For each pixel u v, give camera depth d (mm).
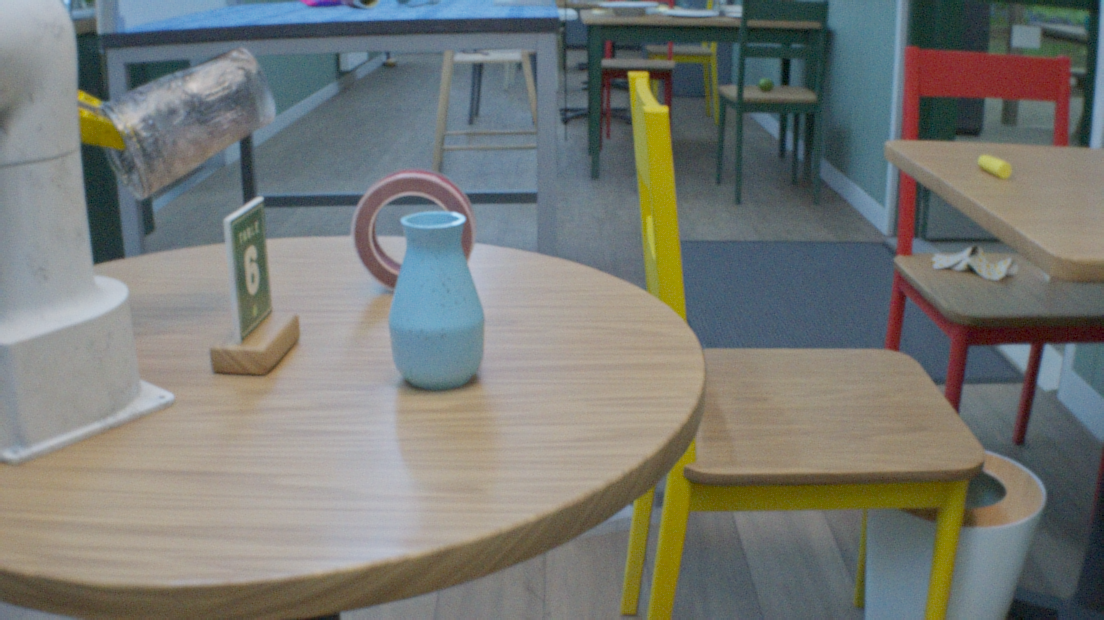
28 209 613
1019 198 1311
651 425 675
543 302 908
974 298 1878
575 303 905
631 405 705
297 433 661
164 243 4010
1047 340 1844
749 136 6260
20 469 602
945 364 2799
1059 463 2237
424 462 626
